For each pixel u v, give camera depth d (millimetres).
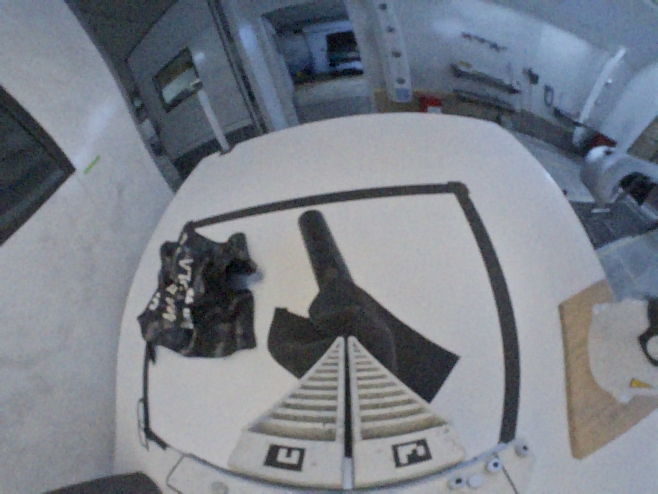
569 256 204
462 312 238
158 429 171
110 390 219
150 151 574
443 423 56
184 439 171
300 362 194
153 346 292
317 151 539
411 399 79
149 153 571
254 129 1925
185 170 2356
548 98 1055
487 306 231
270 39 1432
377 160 460
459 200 345
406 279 285
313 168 489
